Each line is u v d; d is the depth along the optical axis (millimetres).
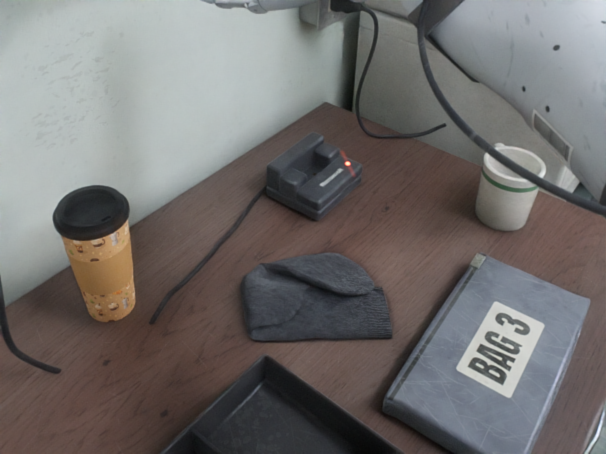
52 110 718
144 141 855
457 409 631
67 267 825
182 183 954
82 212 682
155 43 802
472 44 389
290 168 930
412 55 1074
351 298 779
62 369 697
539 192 972
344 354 720
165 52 822
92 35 722
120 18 743
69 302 776
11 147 694
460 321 724
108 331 741
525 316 731
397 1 1045
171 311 767
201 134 945
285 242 871
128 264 722
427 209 934
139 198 891
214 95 934
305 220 909
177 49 837
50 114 718
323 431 637
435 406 634
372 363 710
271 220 908
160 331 742
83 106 751
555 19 354
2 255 742
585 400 676
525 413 629
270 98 1051
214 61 904
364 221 910
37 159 728
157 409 659
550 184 254
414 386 652
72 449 622
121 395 672
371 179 993
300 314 756
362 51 1141
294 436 633
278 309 743
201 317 760
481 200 896
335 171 942
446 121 1090
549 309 741
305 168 968
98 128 782
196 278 813
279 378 665
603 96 317
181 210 923
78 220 671
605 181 315
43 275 805
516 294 759
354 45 1203
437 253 858
